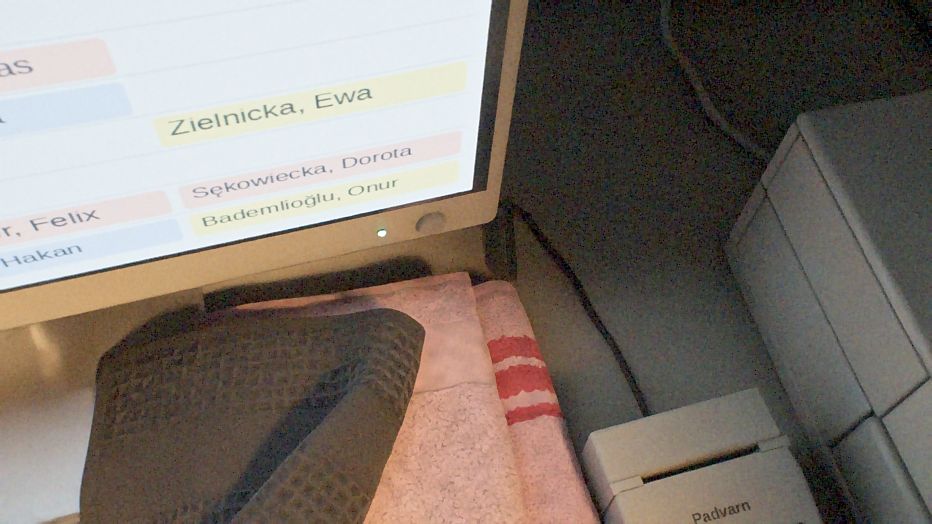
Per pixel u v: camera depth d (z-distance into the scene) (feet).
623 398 1.758
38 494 1.594
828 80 2.147
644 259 1.905
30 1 0.993
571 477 1.551
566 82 2.121
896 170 1.495
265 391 1.538
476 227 1.926
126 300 1.515
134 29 1.055
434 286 1.709
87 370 1.700
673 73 2.144
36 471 1.611
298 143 1.293
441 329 1.641
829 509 1.677
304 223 1.459
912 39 2.211
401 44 1.186
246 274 1.548
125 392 1.642
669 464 1.497
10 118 1.119
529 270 1.882
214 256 1.478
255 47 1.124
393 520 1.479
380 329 1.558
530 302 1.847
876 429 1.510
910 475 1.473
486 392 1.579
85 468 1.602
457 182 1.481
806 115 1.543
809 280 1.603
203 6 1.053
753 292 1.809
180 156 1.250
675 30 2.206
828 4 2.258
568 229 1.933
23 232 1.297
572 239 1.921
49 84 1.090
